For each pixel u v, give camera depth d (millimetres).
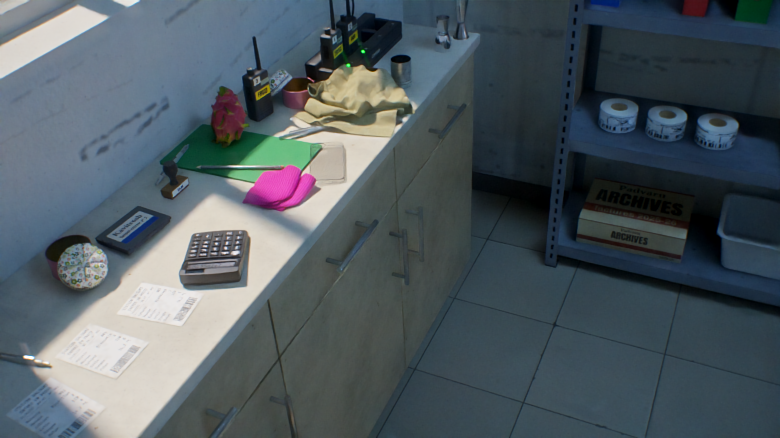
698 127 2241
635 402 2151
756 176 2134
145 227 1431
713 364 2247
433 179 2022
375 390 1965
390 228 1812
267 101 1750
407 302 2046
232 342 1264
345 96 1730
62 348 1210
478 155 2921
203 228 1442
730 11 2006
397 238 1870
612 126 2323
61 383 1150
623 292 2507
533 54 2588
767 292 2333
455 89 2026
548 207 2895
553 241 2558
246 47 1886
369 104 1714
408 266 1853
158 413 1099
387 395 2063
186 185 1550
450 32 2093
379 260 1792
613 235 2498
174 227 1449
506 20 2559
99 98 1479
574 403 2159
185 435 1195
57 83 1378
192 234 1408
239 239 1383
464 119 2155
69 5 1518
